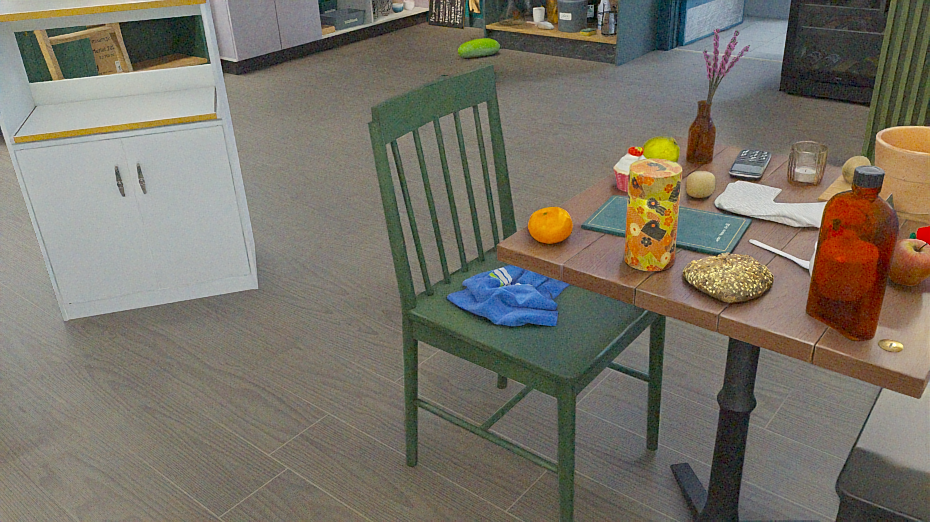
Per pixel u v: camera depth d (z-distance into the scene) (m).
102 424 2.104
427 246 2.942
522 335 1.563
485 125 4.157
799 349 1.004
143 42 5.283
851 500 1.155
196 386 2.234
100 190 2.436
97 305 2.599
